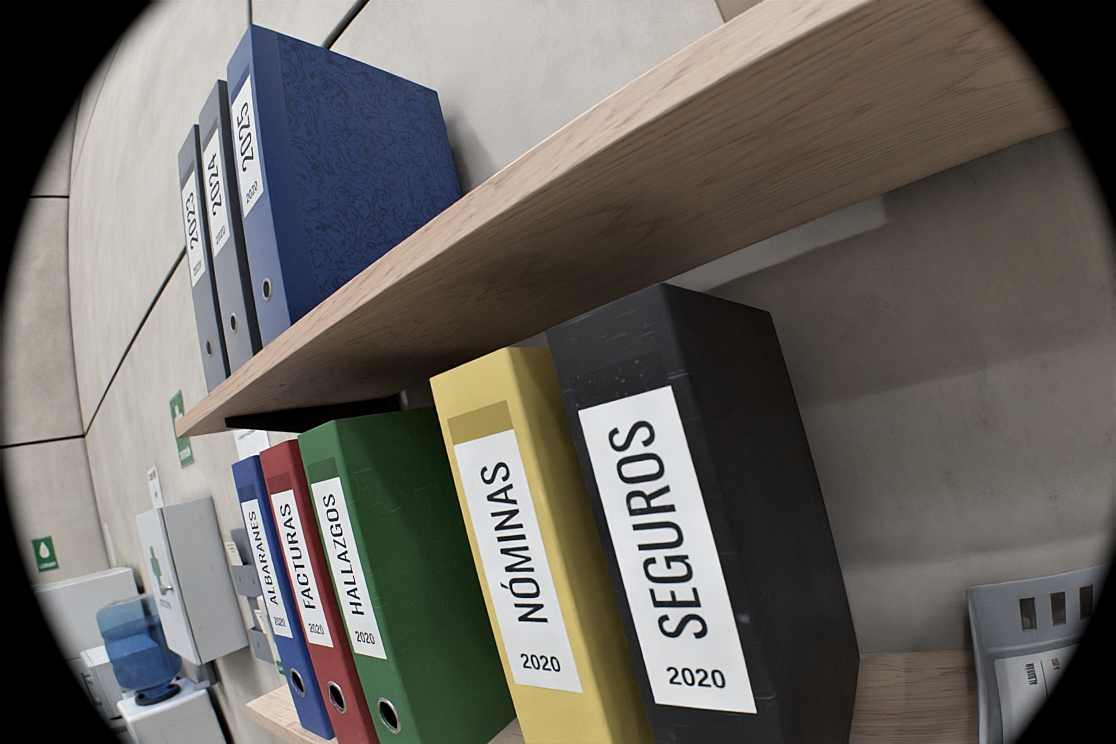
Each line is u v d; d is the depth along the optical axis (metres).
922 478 0.383
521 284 0.376
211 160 0.507
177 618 1.278
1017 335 0.335
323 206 0.463
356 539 0.384
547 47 0.554
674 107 0.194
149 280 1.620
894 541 0.398
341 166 0.488
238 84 0.456
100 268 2.268
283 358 0.407
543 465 0.273
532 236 0.290
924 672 0.348
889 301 0.386
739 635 0.209
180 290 1.394
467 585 0.453
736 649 0.210
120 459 2.267
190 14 1.319
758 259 0.445
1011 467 0.344
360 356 0.467
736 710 0.212
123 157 1.868
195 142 0.541
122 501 2.372
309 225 0.447
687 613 0.222
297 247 0.433
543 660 0.278
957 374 0.362
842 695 0.313
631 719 0.278
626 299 0.226
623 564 0.240
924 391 0.377
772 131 0.231
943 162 0.322
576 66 0.534
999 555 0.351
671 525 0.223
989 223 0.338
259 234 0.440
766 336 0.378
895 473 0.395
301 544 0.445
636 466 0.231
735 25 0.175
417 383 0.712
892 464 0.396
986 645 0.335
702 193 0.289
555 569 0.267
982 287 0.346
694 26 0.453
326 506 0.407
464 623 0.438
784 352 0.439
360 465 0.397
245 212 0.458
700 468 0.213
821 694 0.268
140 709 1.488
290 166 0.444
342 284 0.460
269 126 0.434
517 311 0.453
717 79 0.182
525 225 0.272
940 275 0.362
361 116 0.522
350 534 0.388
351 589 0.398
